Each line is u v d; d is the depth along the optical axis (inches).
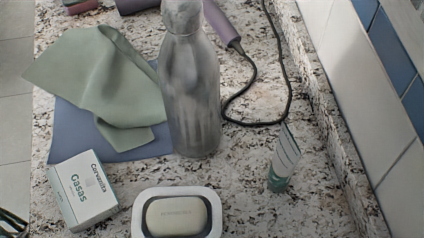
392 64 20.11
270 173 25.09
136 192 26.38
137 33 33.04
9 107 66.41
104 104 28.35
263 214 25.75
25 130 64.35
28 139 63.57
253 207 25.97
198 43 19.60
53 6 34.42
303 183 26.81
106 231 25.12
